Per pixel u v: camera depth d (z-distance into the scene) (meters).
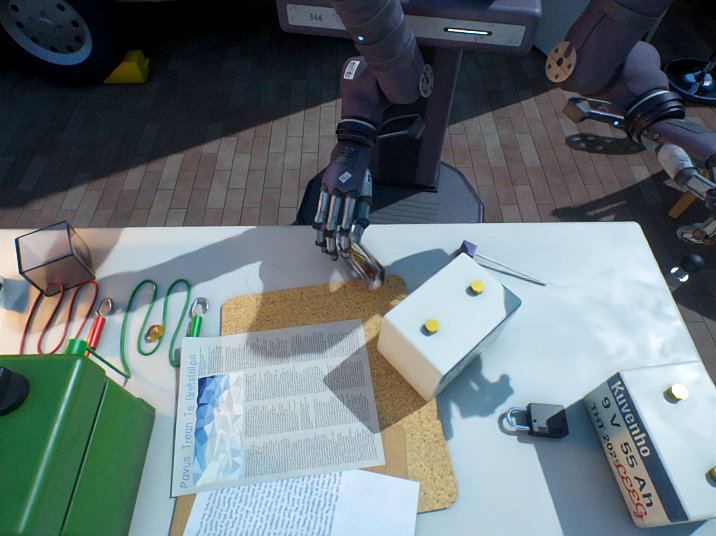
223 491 0.581
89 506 0.477
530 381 0.666
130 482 0.565
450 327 0.588
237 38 2.474
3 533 0.381
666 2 0.474
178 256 0.796
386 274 0.771
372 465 0.597
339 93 2.199
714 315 1.519
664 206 1.785
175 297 0.750
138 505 0.581
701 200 1.801
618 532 0.559
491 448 0.615
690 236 0.502
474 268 0.640
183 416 0.636
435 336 0.580
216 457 0.604
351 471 0.593
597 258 0.785
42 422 0.431
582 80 0.549
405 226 0.829
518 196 1.821
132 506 0.569
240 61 2.354
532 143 1.992
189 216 1.778
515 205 1.795
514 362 0.682
